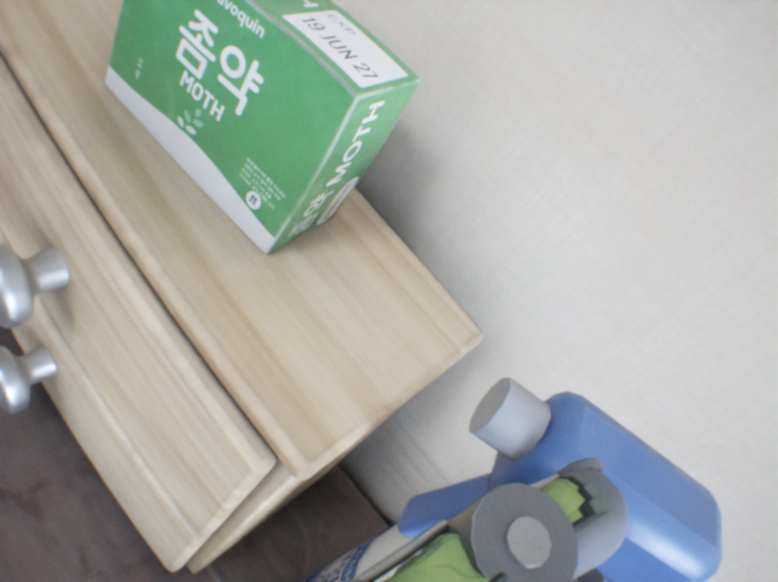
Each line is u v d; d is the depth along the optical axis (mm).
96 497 262
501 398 134
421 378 207
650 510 129
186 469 194
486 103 226
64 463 263
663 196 197
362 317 210
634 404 230
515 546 79
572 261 227
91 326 204
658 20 178
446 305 237
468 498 159
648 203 201
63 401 258
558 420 134
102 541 252
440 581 75
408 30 235
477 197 243
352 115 166
